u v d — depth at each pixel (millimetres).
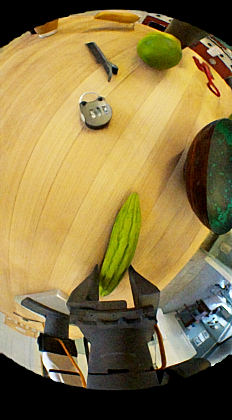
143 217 162
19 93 79
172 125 136
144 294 90
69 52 68
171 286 1782
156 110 127
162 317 1772
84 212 145
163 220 171
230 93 131
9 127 93
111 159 135
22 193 122
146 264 190
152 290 94
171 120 134
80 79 96
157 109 126
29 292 165
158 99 122
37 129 106
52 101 99
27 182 120
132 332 59
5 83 57
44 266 154
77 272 168
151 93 118
